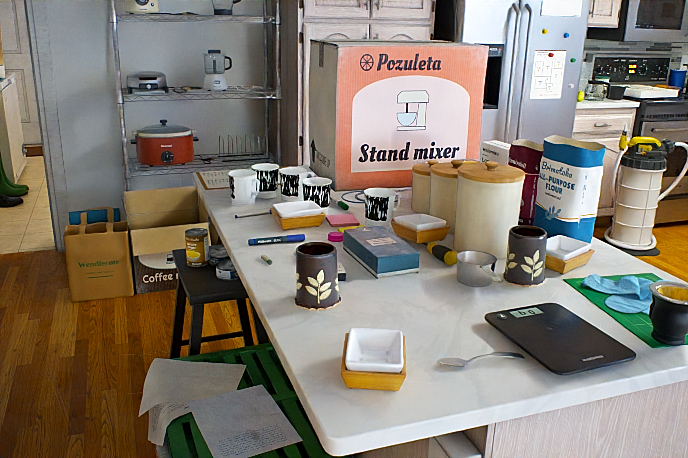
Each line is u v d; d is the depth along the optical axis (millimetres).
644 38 4403
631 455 1113
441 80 1985
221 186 2014
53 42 3553
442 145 2057
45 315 3122
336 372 1009
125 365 2709
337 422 887
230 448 1538
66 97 3664
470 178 1435
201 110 3944
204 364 1896
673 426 1128
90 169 3833
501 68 3619
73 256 3192
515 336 1097
